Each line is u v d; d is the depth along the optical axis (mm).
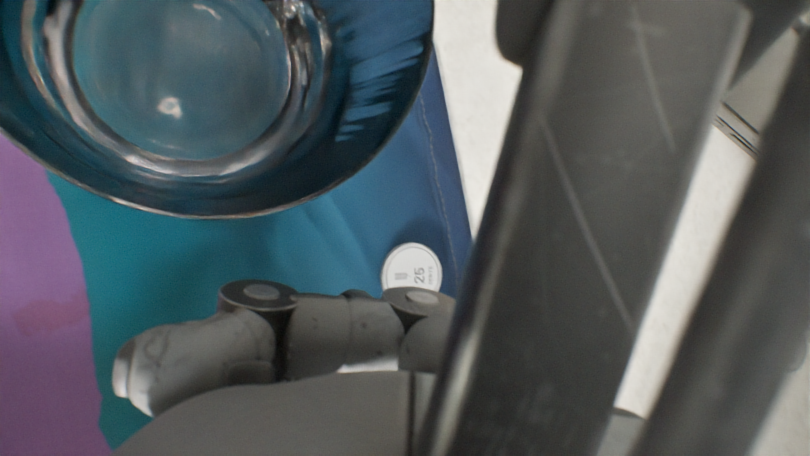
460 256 223
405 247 211
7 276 165
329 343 97
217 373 81
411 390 61
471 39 226
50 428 169
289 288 104
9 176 165
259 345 90
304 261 199
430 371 94
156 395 77
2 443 165
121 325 177
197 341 81
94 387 174
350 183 206
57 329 170
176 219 183
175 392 77
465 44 225
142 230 179
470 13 226
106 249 175
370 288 208
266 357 92
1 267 165
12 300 166
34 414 168
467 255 225
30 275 167
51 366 169
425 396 61
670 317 268
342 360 99
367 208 208
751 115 267
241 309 92
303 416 56
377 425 54
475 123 227
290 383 66
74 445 172
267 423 57
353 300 102
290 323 96
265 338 92
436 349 95
